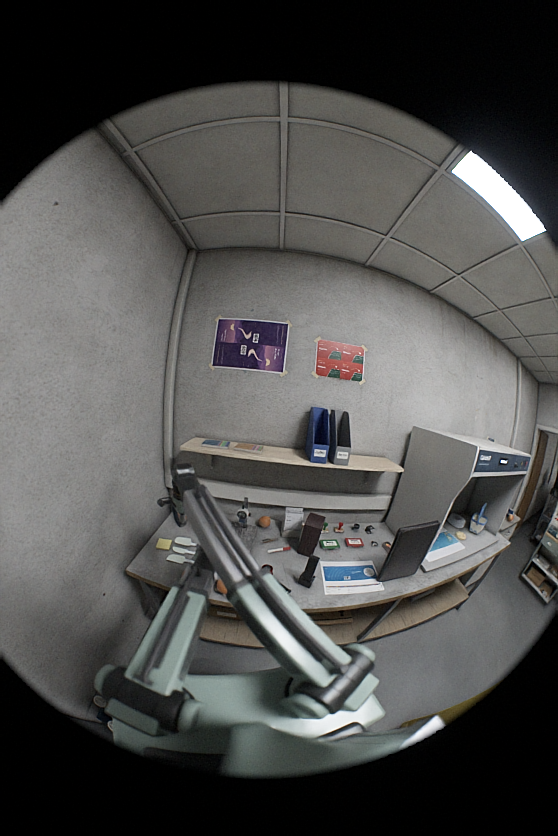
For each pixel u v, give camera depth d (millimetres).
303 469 1237
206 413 1208
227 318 1092
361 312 1031
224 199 532
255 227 772
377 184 283
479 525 790
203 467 1275
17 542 192
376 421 1153
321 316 1058
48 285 234
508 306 447
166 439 1204
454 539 843
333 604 610
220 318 1094
